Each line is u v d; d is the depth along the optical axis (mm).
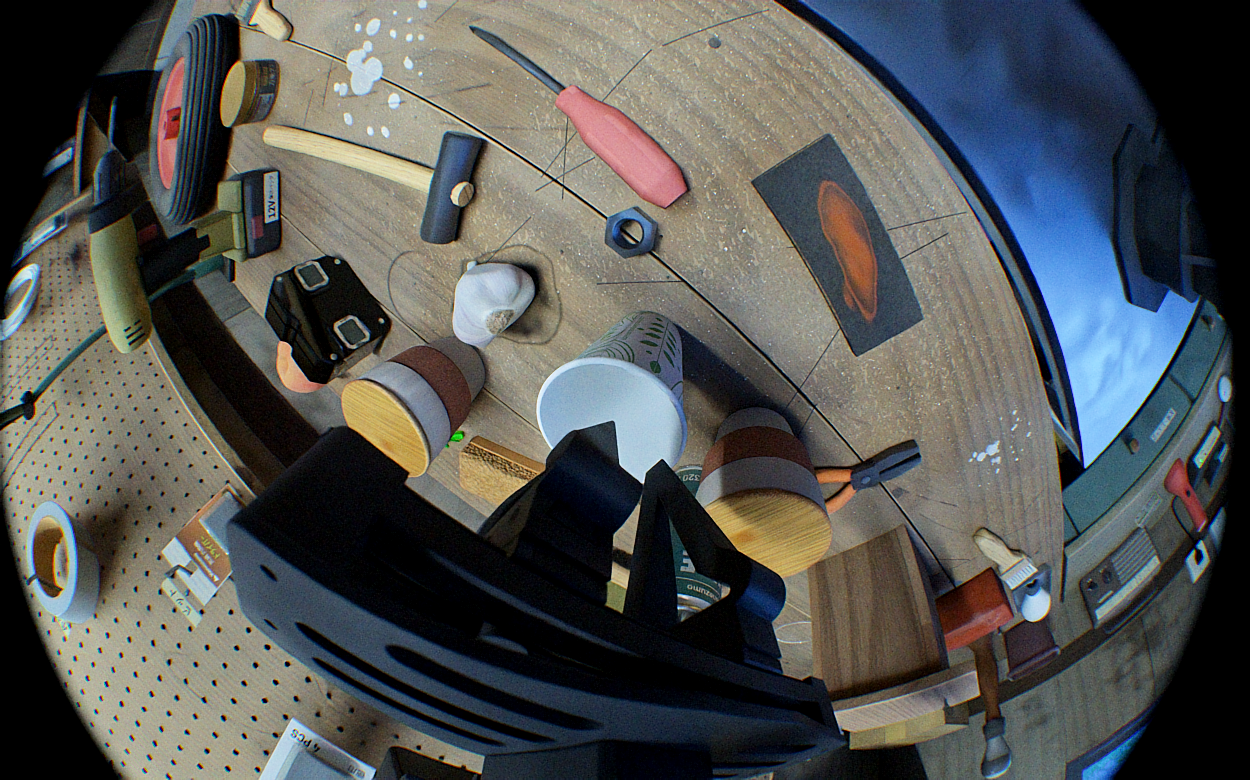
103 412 131
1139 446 205
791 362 251
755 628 82
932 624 206
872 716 212
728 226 211
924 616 218
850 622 276
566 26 153
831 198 173
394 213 258
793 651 512
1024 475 228
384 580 55
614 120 170
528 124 200
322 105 201
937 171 145
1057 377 213
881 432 259
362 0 133
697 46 148
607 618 56
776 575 95
